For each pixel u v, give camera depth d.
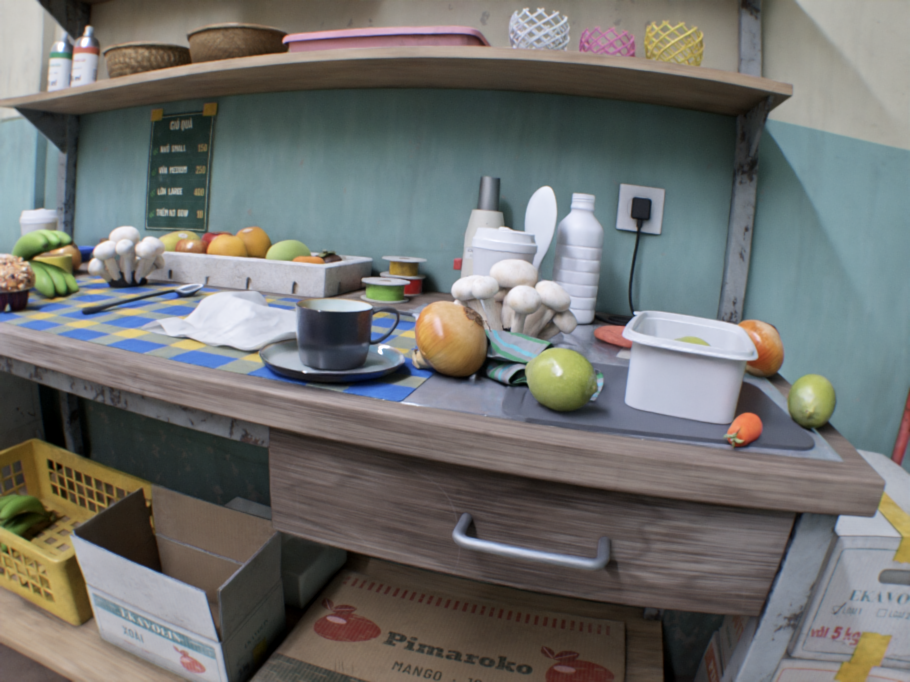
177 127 1.246
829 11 0.855
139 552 0.986
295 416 0.490
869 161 0.896
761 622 0.454
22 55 1.289
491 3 1.024
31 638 0.819
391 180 1.148
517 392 0.535
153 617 0.803
